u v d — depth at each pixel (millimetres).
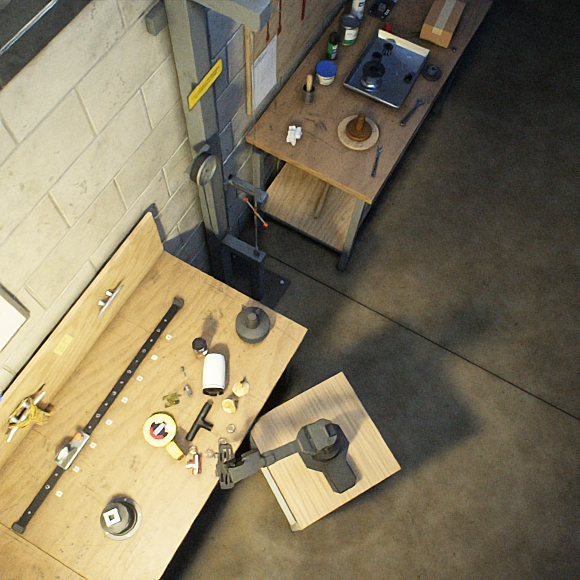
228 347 2418
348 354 3377
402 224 3730
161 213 2449
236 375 2375
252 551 2950
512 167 3950
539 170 3953
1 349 1839
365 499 3077
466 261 3654
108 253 2201
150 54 1810
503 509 3099
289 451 1996
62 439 2240
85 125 1692
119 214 2130
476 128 4058
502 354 3432
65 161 1690
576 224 3806
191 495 2190
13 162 1498
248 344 2428
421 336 3450
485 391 3340
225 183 2603
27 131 1488
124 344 2397
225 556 2934
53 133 1583
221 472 2033
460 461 3181
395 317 3482
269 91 2878
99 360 2366
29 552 2085
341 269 3554
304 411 2497
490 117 4103
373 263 3611
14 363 1983
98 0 1486
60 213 1801
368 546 2991
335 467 2364
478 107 4131
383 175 2788
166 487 2196
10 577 2052
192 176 2165
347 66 3034
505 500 3117
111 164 1918
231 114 2600
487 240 3721
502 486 3144
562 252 3719
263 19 1586
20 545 2092
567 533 3071
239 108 2656
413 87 3006
